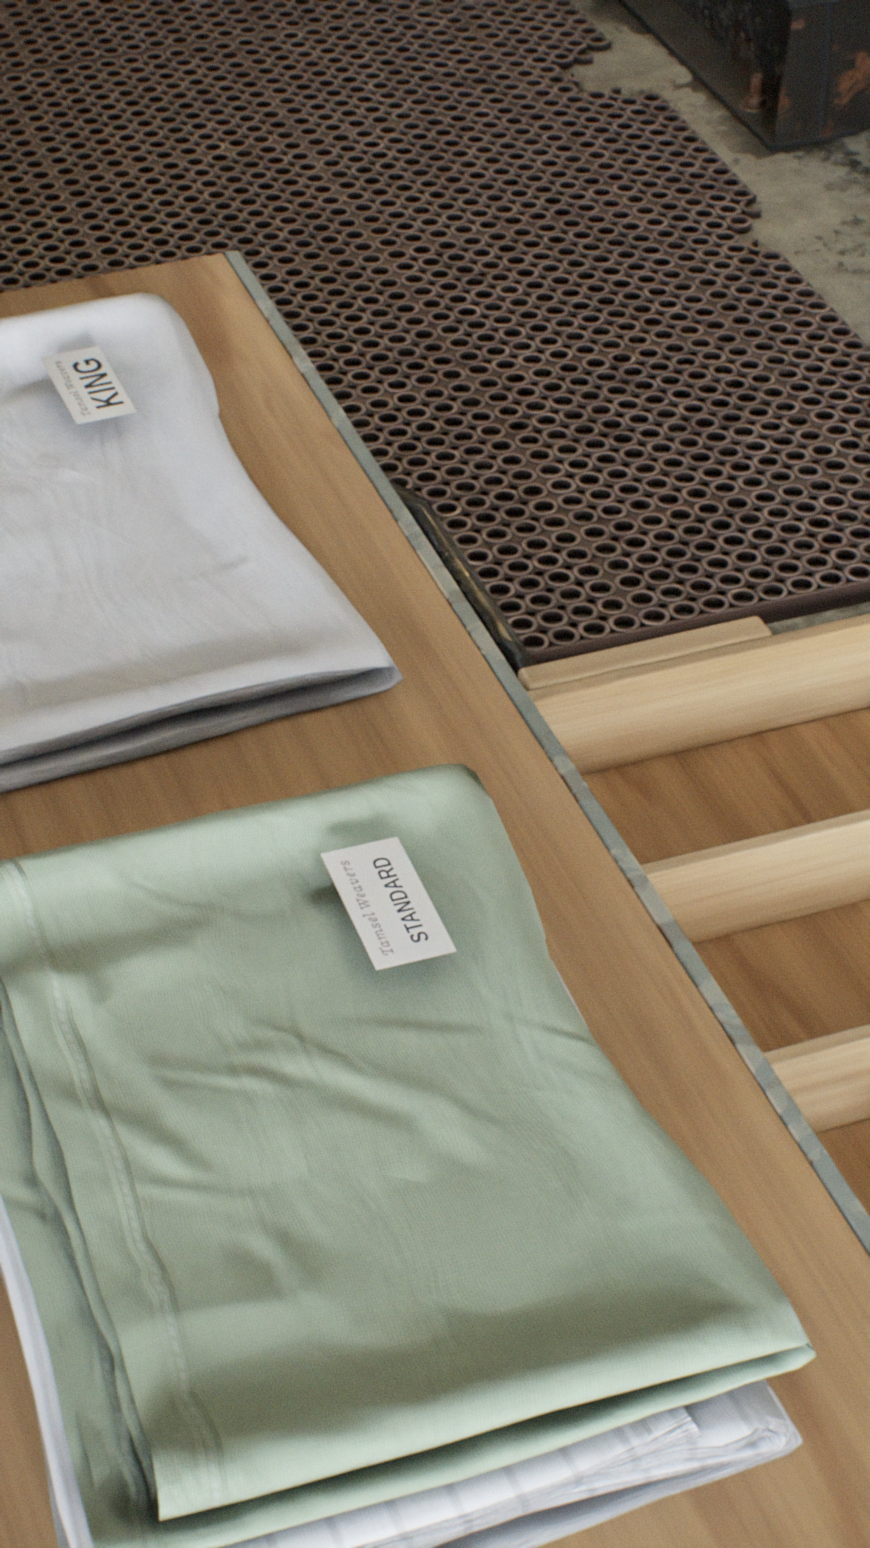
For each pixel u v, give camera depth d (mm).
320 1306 685
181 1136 728
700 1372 675
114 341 1099
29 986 770
